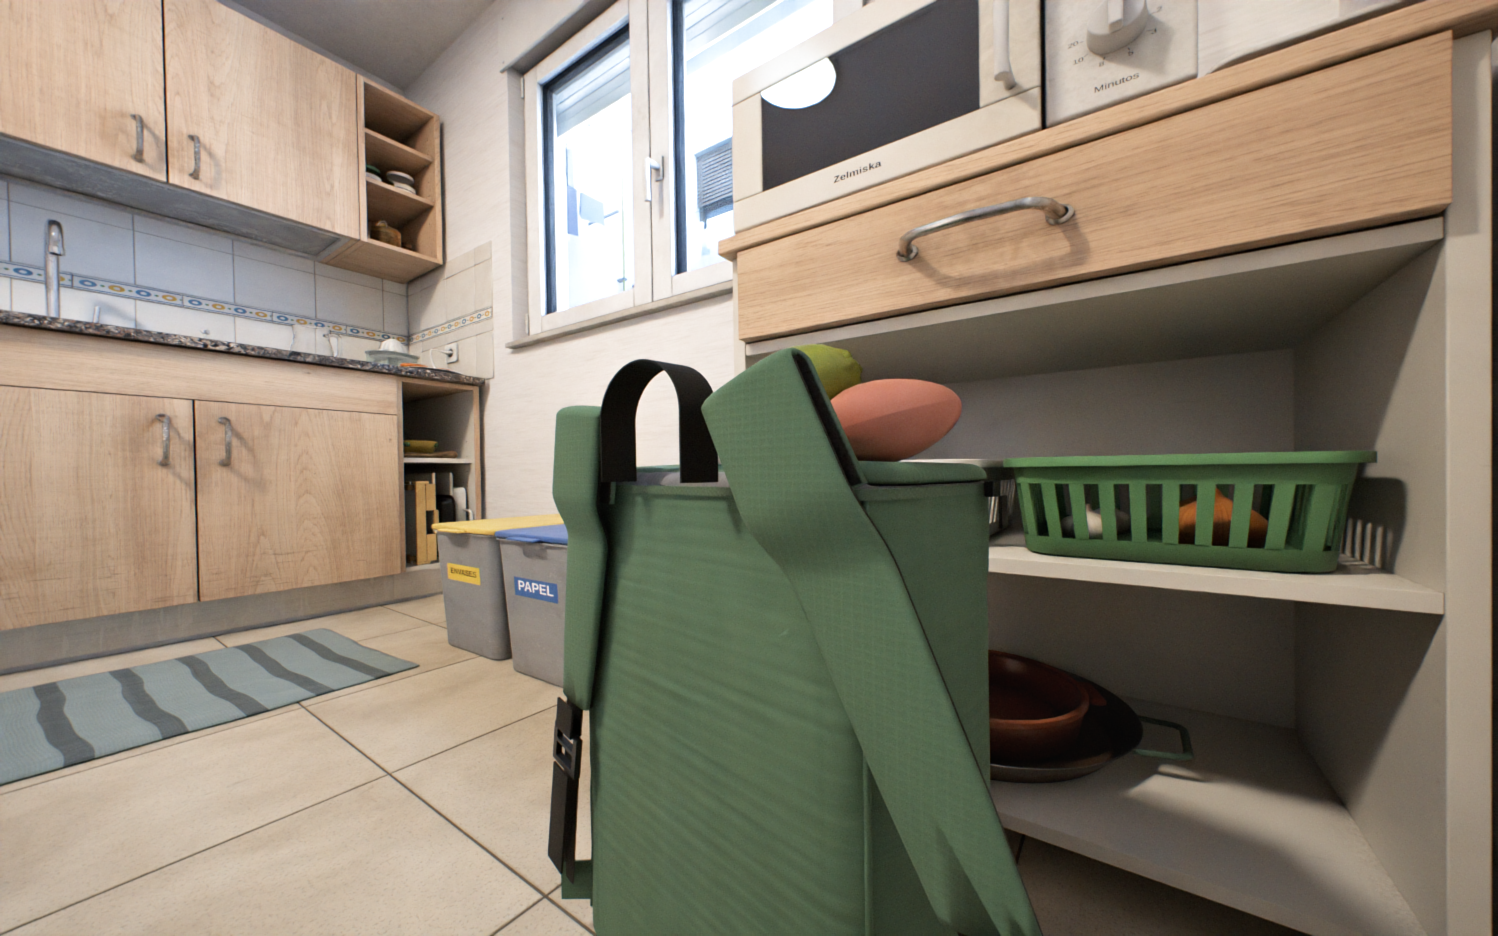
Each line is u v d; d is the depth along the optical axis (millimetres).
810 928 251
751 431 236
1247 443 648
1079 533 466
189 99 1338
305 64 1528
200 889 474
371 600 1493
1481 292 318
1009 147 447
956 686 272
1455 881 327
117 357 1082
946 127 492
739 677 284
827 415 225
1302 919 368
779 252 586
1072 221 425
